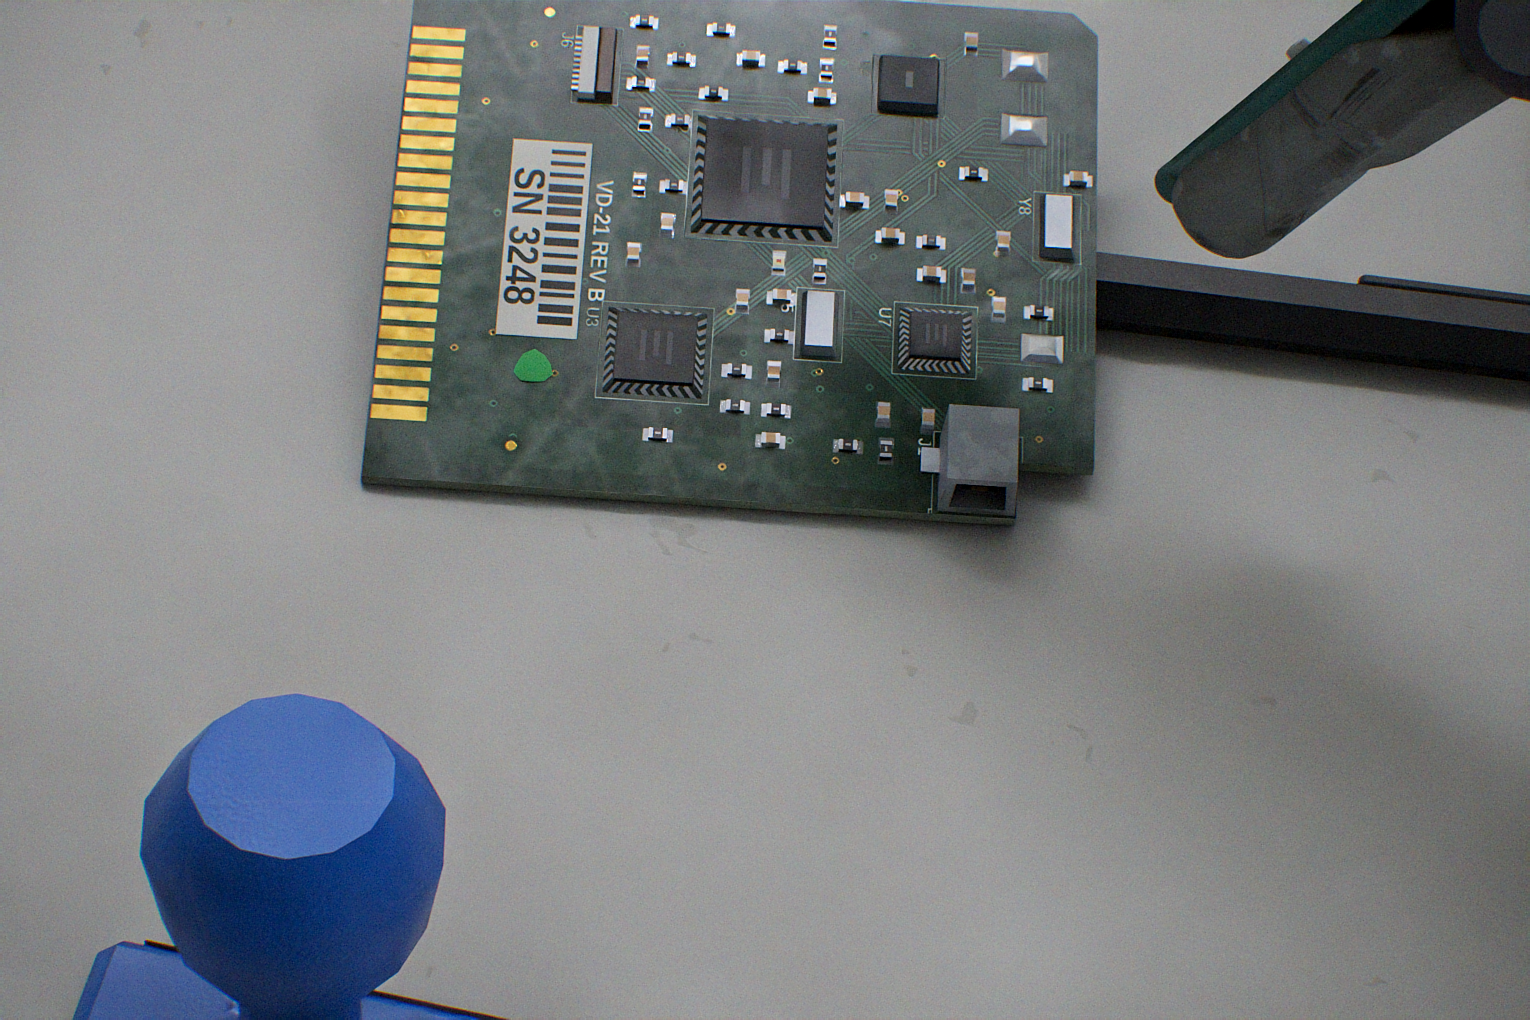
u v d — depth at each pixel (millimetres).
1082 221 483
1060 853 437
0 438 466
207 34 511
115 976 400
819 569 461
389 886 361
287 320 480
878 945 428
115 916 424
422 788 367
